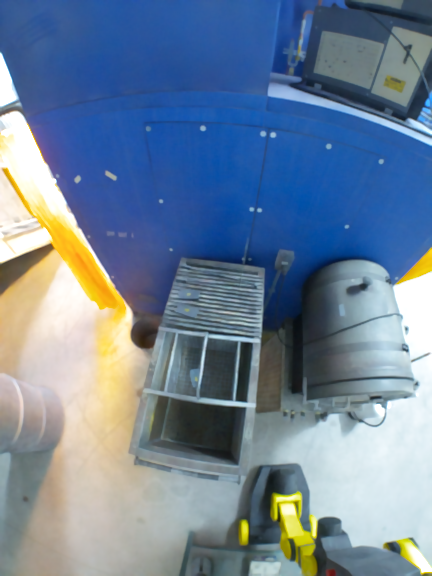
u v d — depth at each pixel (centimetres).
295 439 158.5
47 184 117.2
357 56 64.5
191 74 52.5
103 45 42.5
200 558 84.2
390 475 133.3
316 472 142.0
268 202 92.6
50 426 134.1
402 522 106.2
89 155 79.6
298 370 127.7
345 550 44.6
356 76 72.0
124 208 105.6
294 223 100.0
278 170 78.9
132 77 52.9
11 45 35.4
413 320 223.3
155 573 90.8
